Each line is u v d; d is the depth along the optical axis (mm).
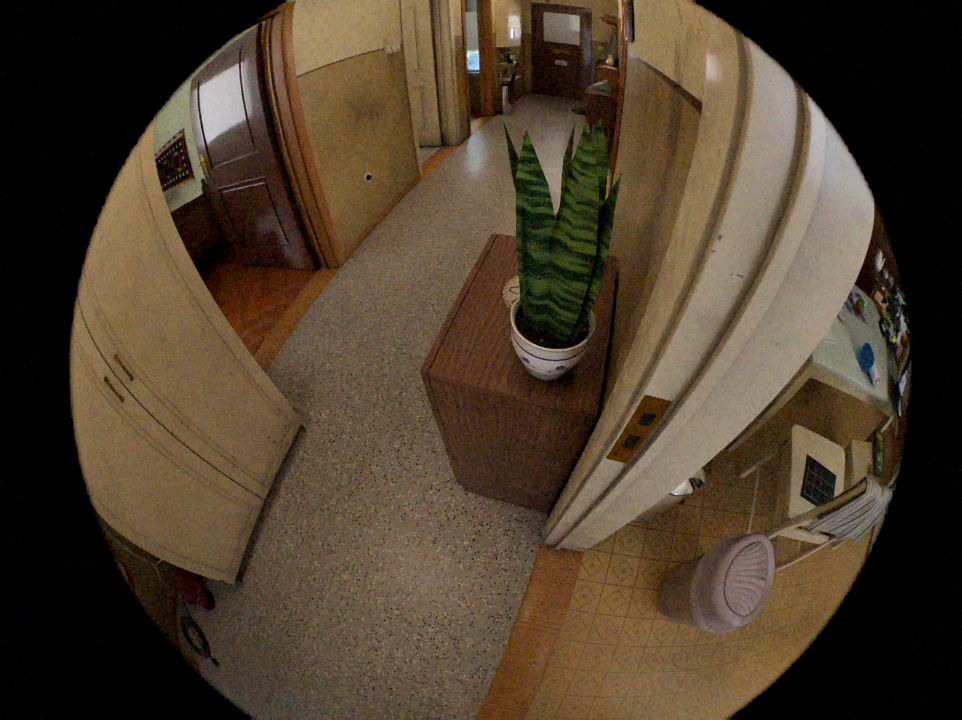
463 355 763
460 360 756
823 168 107
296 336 1884
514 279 887
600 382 716
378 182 2315
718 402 346
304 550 1230
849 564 811
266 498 1346
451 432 948
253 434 1174
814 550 788
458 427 908
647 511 1162
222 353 958
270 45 827
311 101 1355
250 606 1038
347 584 1163
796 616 816
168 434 743
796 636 712
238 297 2137
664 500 1038
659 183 458
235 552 1066
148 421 653
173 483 759
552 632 1052
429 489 1400
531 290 566
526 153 360
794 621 800
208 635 856
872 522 404
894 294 582
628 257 761
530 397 702
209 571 882
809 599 843
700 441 416
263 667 848
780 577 1004
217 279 2308
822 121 69
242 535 1117
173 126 1291
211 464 953
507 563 1225
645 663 925
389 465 1459
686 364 320
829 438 1366
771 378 288
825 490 802
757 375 293
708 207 205
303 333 1894
